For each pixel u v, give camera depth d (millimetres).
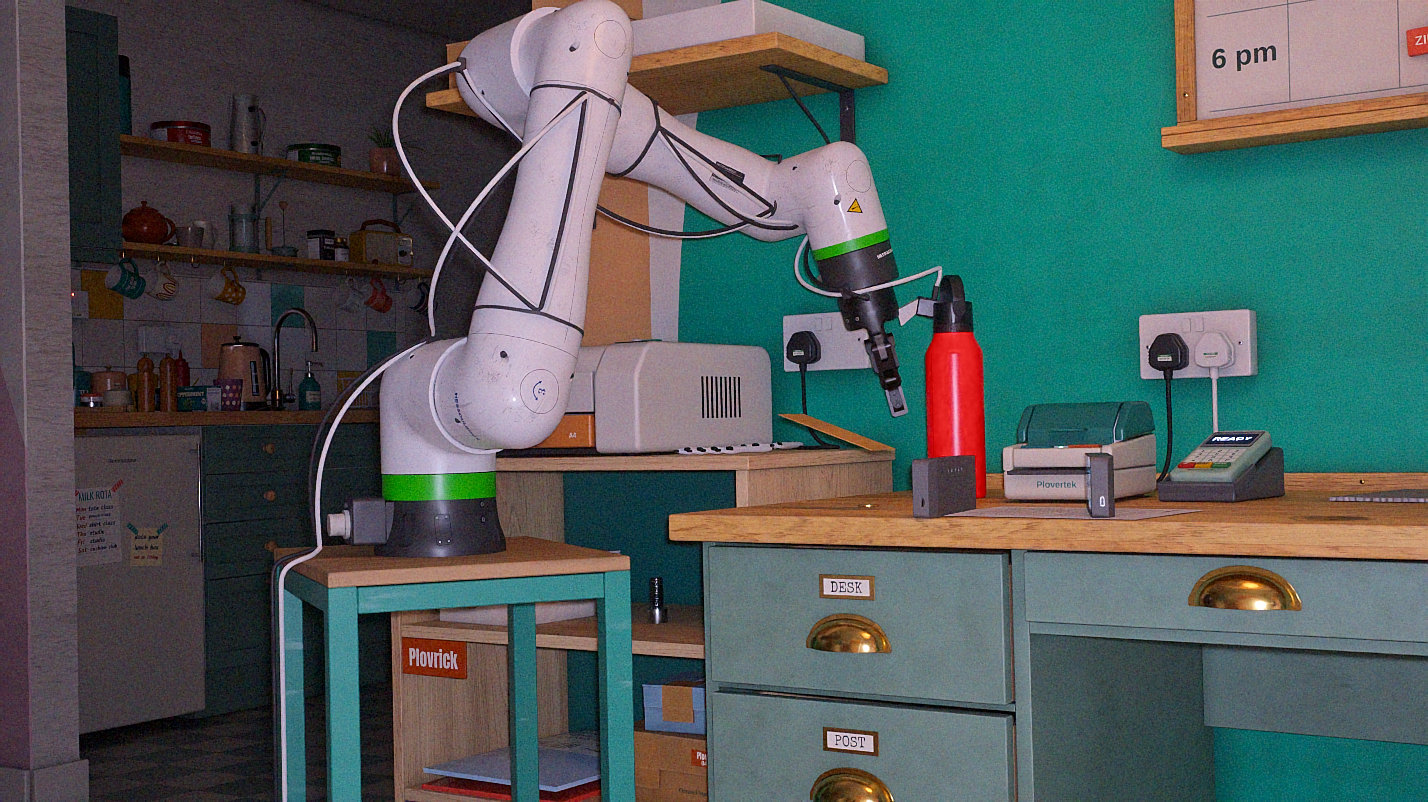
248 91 5809
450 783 2442
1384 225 2079
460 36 6623
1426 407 2053
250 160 5533
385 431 1954
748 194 2185
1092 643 1832
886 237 2181
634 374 2260
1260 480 1924
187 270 5574
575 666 2772
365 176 5958
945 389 2092
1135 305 2257
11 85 3686
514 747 2212
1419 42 2031
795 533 1799
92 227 4906
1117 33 2270
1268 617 1540
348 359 6152
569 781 2343
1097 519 1626
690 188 2195
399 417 1931
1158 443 2240
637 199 2727
